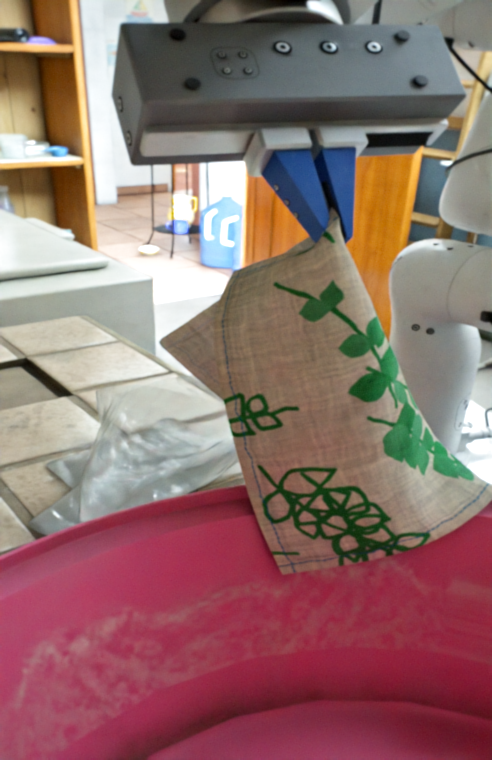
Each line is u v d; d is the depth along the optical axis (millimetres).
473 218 723
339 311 306
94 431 653
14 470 589
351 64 307
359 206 2832
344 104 305
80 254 1080
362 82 305
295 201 309
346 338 310
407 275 753
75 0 2220
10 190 2680
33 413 682
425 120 328
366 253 2887
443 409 815
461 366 787
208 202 4151
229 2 303
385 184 2698
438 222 2776
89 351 826
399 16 495
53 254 1076
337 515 336
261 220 3293
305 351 313
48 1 2320
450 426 834
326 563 347
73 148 2515
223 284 3738
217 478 585
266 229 3288
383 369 321
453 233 3046
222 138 306
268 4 299
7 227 1228
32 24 2448
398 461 336
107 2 5184
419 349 780
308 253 302
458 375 793
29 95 2553
